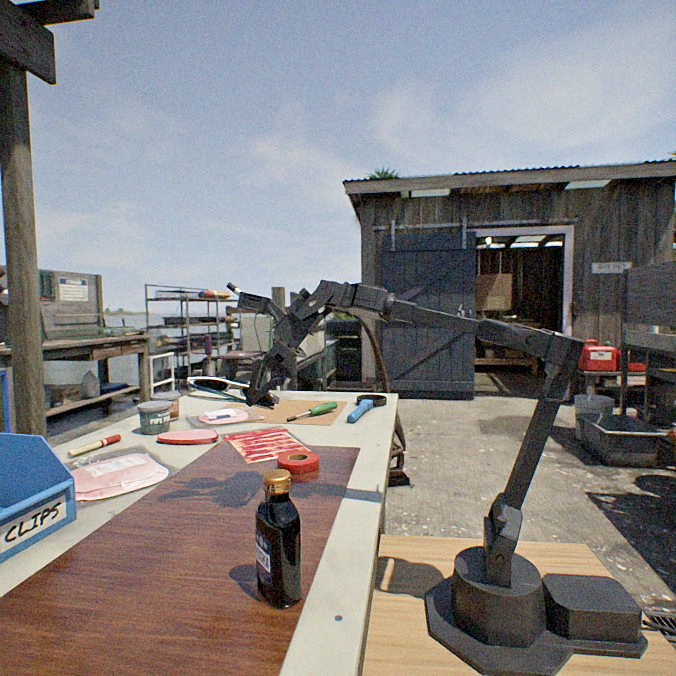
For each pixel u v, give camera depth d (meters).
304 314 0.663
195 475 0.836
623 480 2.874
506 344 0.570
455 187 4.933
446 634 0.609
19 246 1.890
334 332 6.819
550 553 0.820
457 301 5.265
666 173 4.556
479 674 0.553
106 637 0.426
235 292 0.676
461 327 0.614
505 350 7.566
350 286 0.659
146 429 1.110
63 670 0.387
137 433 1.131
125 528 0.637
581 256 5.037
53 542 0.605
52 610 0.465
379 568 0.779
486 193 5.172
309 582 0.507
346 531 0.626
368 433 1.109
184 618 0.451
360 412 1.260
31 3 1.931
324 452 0.960
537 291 7.827
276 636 0.425
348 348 7.005
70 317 4.823
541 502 2.566
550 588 0.638
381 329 5.502
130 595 0.488
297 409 1.369
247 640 0.420
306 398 1.543
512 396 5.552
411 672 0.557
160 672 0.384
